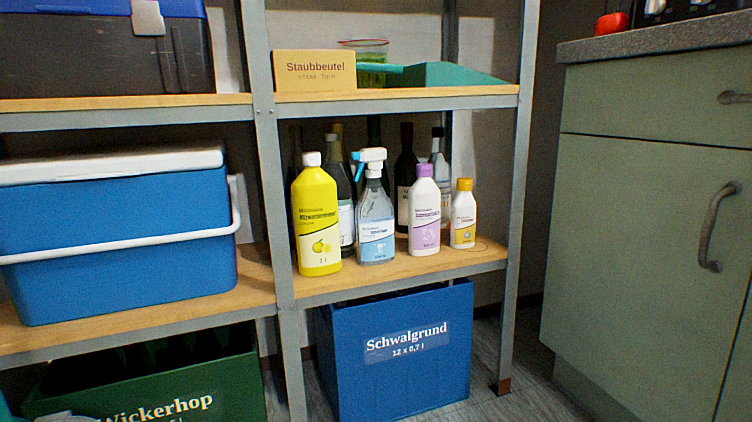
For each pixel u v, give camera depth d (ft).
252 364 2.636
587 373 2.916
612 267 2.596
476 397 3.437
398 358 3.047
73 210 2.119
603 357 2.758
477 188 4.164
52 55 1.988
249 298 2.470
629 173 2.398
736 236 1.912
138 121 2.014
